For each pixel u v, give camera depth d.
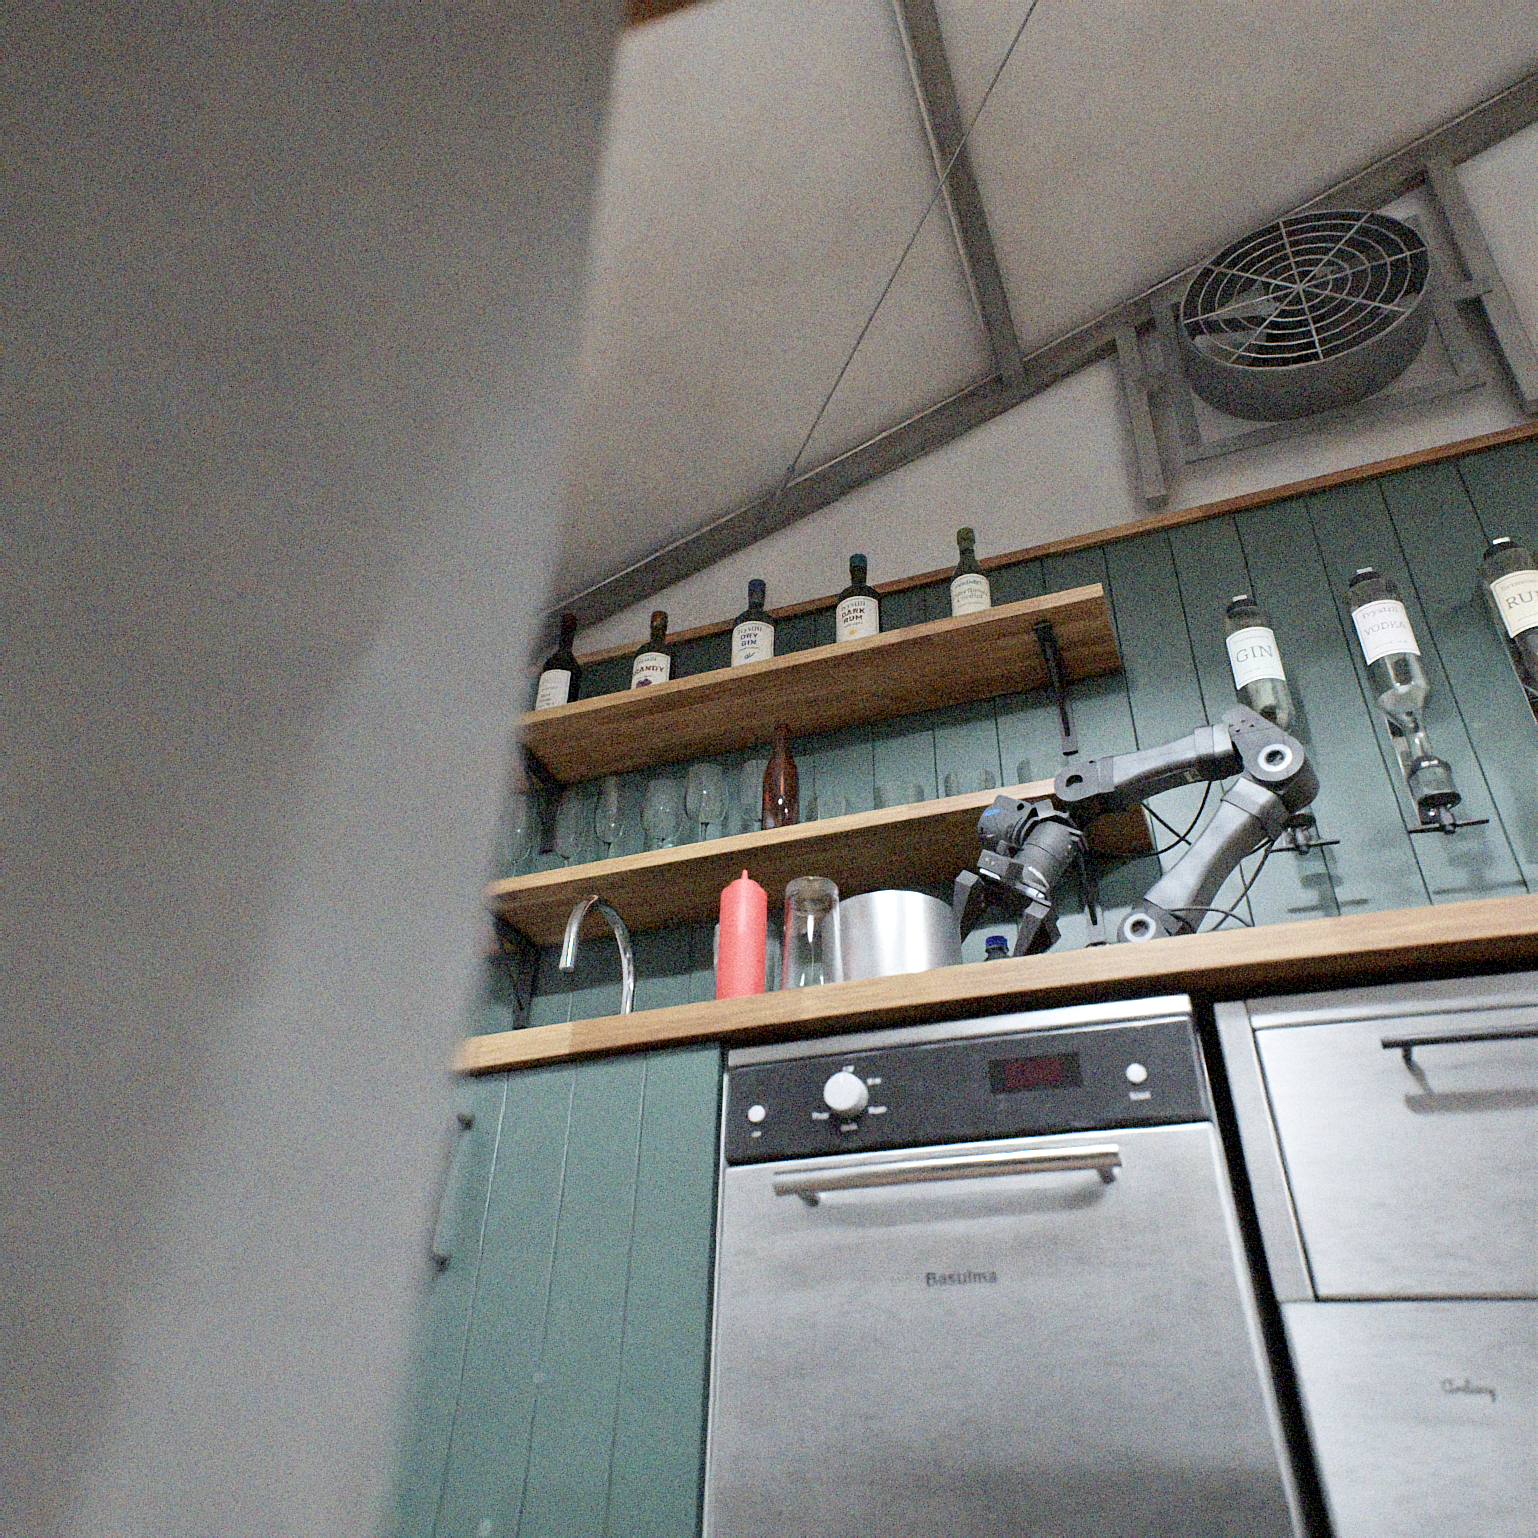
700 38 2.165
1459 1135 1.152
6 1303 0.162
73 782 0.183
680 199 2.334
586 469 2.680
